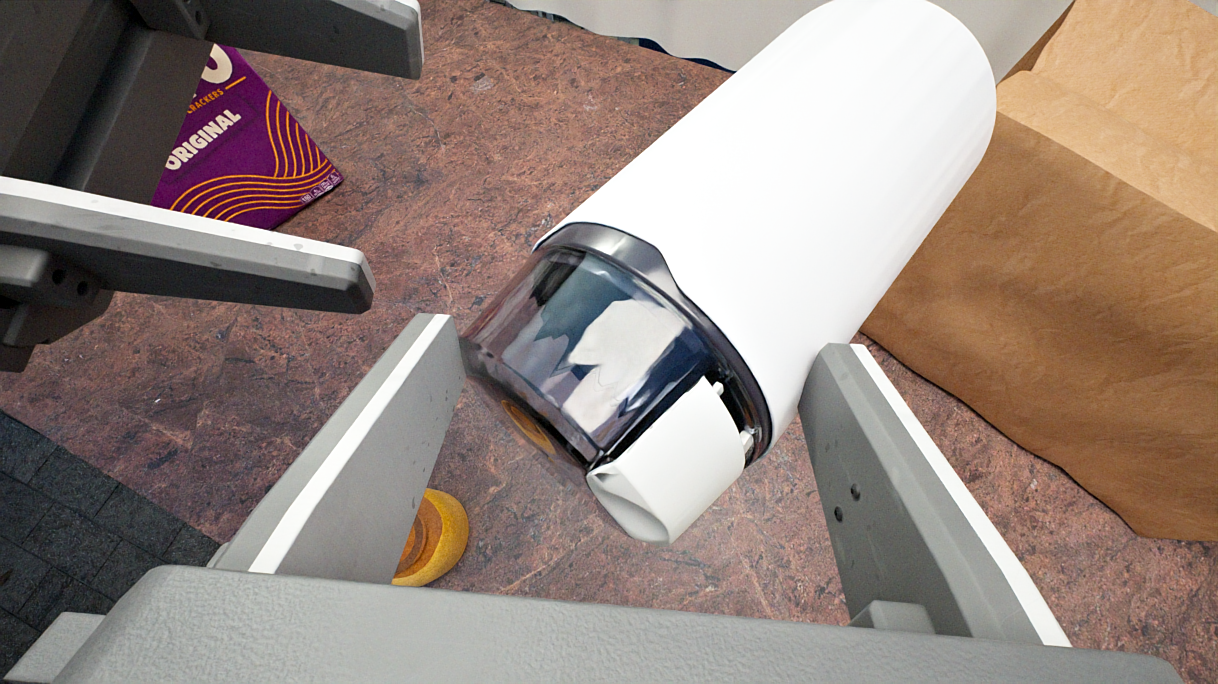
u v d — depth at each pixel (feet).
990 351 1.199
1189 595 1.265
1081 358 1.039
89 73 0.342
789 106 0.374
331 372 1.572
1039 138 0.804
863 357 0.301
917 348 1.399
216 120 1.425
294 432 1.499
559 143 1.917
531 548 1.353
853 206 0.348
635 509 0.318
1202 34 0.886
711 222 0.312
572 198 1.812
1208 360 0.860
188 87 0.421
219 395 1.553
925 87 0.406
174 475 1.459
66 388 1.577
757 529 1.355
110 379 1.585
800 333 0.319
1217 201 0.764
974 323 1.178
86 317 0.345
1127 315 0.897
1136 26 0.910
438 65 2.107
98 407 1.549
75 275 0.291
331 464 0.210
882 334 1.479
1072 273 0.918
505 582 1.322
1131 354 0.958
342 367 1.578
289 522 0.185
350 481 0.216
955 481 0.217
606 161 1.875
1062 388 1.136
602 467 0.275
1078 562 1.301
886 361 1.533
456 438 1.478
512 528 1.375
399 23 0.383
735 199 0.323
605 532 1.364
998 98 0.839
